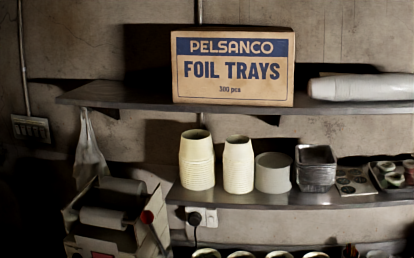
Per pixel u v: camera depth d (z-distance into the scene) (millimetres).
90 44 1093
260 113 830
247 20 1070
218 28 934
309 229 1165
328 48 1076
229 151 913
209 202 868
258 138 1120
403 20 1058
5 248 1243
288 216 1158
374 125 1106
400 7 1053
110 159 1147
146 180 1154
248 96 839
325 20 1065
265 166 935
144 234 834
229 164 913
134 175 1153
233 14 1069
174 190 920
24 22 1089
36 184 1178
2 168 1177
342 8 1058
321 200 883
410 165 1008
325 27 1067
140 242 799
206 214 1126
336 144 1117
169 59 1093
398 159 1121
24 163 1167
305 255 1124
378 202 857
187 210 1127
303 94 964
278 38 816
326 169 894
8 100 1132
